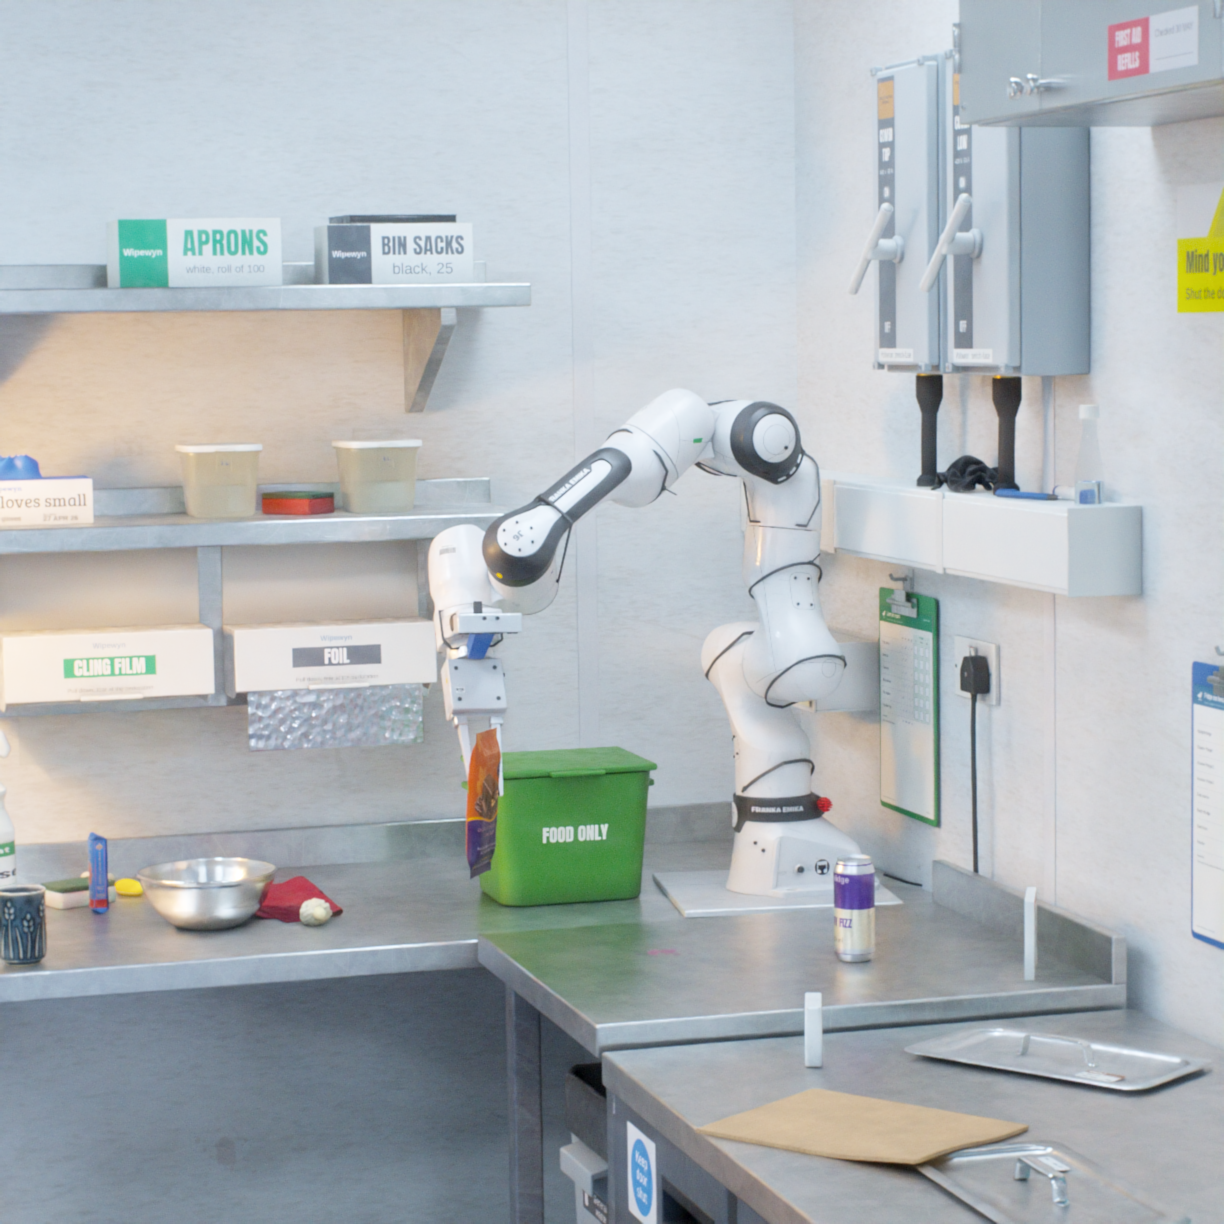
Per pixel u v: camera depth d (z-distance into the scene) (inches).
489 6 191.63
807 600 176.76
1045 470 162.36
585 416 195.55
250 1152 193.87
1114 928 156.80
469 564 170.56
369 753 193.72
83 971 162.42
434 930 171.06
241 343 189.24
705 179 196.44
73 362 186.55
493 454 194.22
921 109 164.93
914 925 167.81
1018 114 139.77
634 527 197.18
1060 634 161.62
